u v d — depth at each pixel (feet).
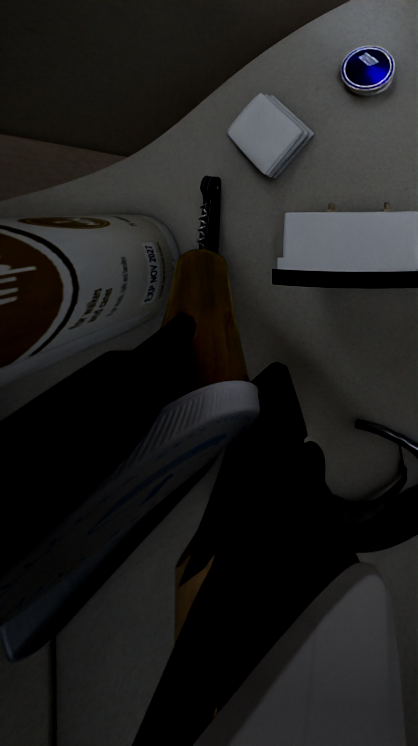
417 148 0.705
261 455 0.238
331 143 0.694
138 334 0.611
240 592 0.208
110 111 0.952
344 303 0.660
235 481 0.235
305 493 0.214
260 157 0.628
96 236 0.477
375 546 0.562
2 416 0.592
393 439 0.601
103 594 0.576
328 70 0.712
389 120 0.708
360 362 0.647
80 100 0.891
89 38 0.779
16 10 0.718
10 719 0.547
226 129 0.681
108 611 0.575
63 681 0.569
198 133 0.675
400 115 0.710
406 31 0.736
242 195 0.668
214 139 0.676
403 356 0.655
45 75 0.818
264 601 0.181
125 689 0.571
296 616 0.183
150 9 0.775
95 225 0.495
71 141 0.990
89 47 0.793
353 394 0.635
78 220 0.493
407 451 0.623
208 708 0.200
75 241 0.453
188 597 0.505
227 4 0.871
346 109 0.704
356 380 0.641
